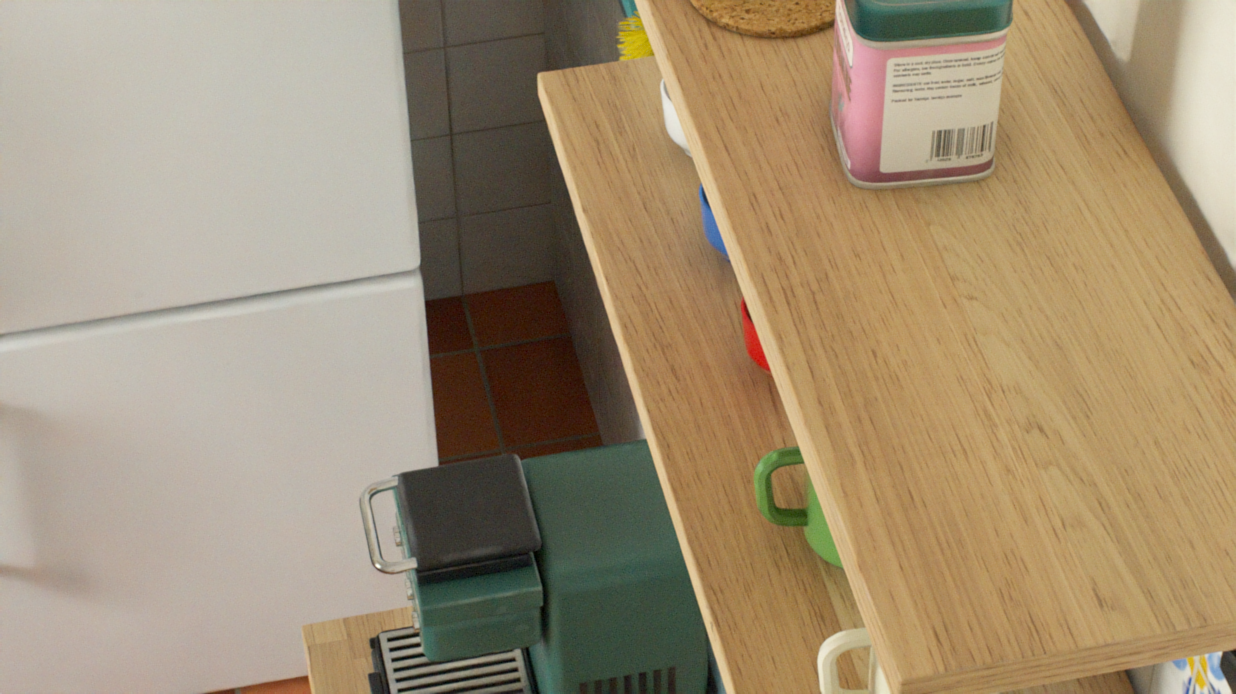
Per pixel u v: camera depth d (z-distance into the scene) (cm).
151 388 304.0
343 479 320.3
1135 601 123.2
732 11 153.2
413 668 231.1
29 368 298.2
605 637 216.5
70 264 289.5
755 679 163.7
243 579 328.4
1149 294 137.4
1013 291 137.7
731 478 175.3
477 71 370.8
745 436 177.9
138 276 292.6
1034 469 129.0
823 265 139.2
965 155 142.4
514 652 229.1
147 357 300.8
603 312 356.2
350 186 290.3
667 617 216.4
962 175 143.3
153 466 312.3
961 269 138.9
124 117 277.8
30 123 275.9
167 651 334.3
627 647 217.9
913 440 130.5
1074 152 145.2
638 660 219.3
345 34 276.6
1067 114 147.4
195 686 339.8
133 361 300.7
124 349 299.2
